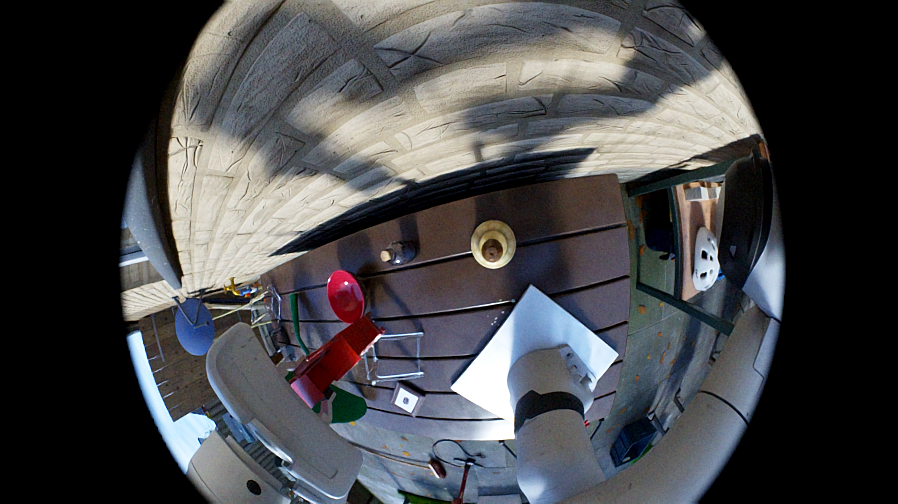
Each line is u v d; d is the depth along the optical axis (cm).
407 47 8.7
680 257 40.6
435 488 137.7
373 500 191.2
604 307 30.6
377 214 59.8
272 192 20.7
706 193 23.8
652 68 5.6
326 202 34.8
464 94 15.8
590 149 32.1
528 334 33.7
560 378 25.3
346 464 11.6
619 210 27.7
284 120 10.5
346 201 38.9
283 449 6.9
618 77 9.7
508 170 44.1
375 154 24.4
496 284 35.2
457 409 40.9
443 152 29.1
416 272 38.5
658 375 72.4
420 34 7.7
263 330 171.0
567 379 24.6
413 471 137.6
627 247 28.1
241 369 8.2
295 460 7.4
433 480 133.8
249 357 9.7
